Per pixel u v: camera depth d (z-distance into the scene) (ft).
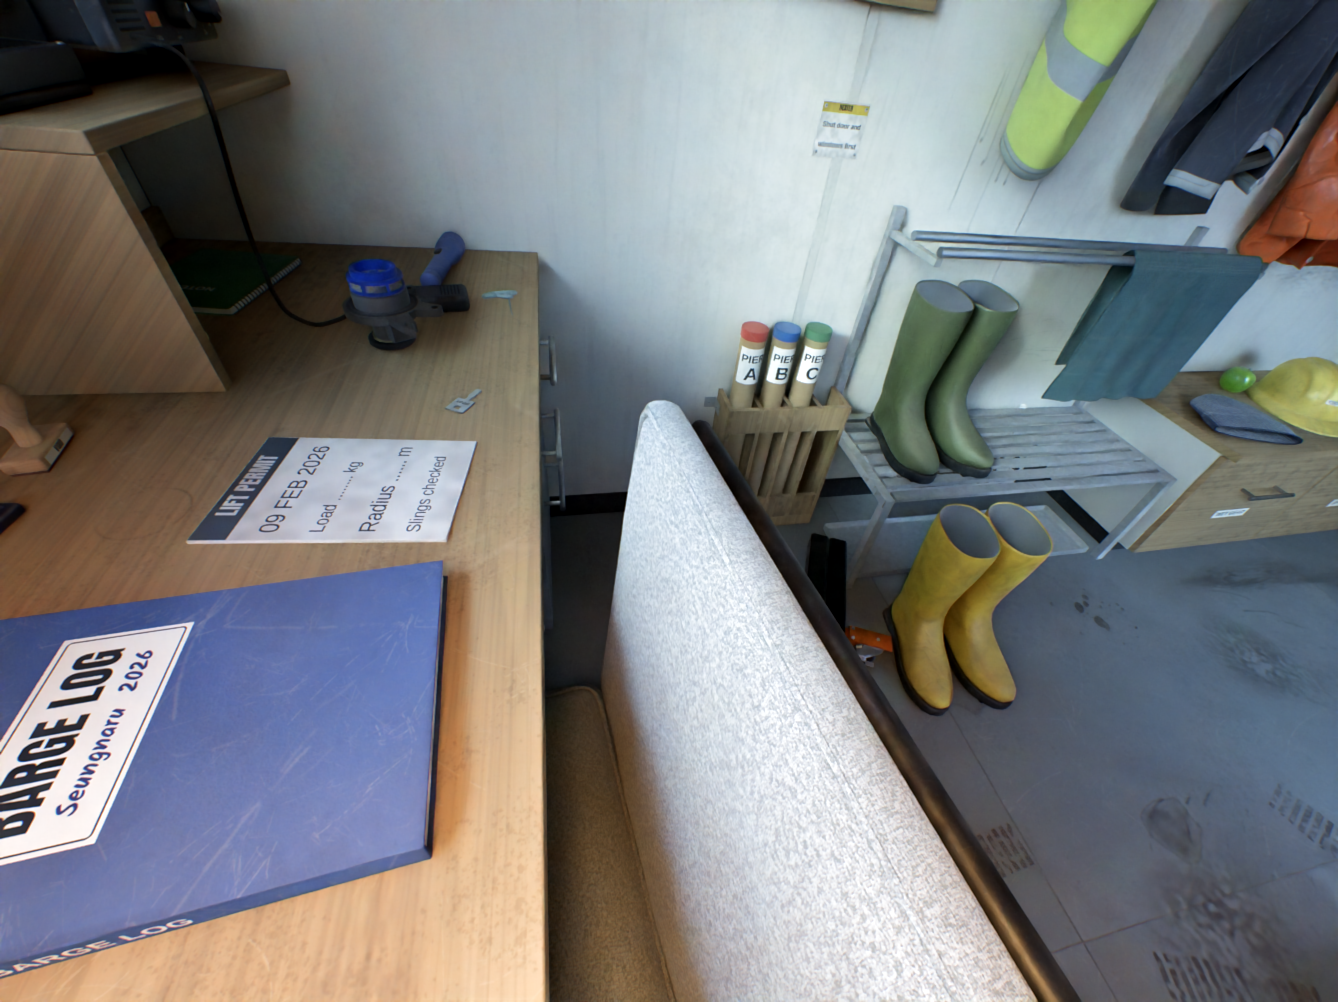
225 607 1.252
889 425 4.380
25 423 1.563
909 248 3.591
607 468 4.779
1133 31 2.777
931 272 4.135
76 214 1.547
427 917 0.932
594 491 4.933
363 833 0.953
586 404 4.280
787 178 3.449
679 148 3.205
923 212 3.796
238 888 0.879
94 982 0.831
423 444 1.862
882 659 4.235
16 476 1.568
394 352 2.316
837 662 0.882
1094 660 4.453
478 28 2.665
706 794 1.097
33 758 0.983
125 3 1.825
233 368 2.097
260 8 2.464
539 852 1.021
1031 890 3.158
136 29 1.867
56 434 1.643
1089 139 3.695
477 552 1.546
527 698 1.242
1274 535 5.686
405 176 3.012
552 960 1.557
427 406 2.049
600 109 2.994
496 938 0.922
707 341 4.127
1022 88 3.318
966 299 3.885
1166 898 3.203
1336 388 4.724
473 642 1.333
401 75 2.722
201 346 1.857
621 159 3.180
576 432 4.443
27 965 0.816
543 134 3.016
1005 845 3.324
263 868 0.901
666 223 3.478
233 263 2.713
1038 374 5.129
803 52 3.015
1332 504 5.469
